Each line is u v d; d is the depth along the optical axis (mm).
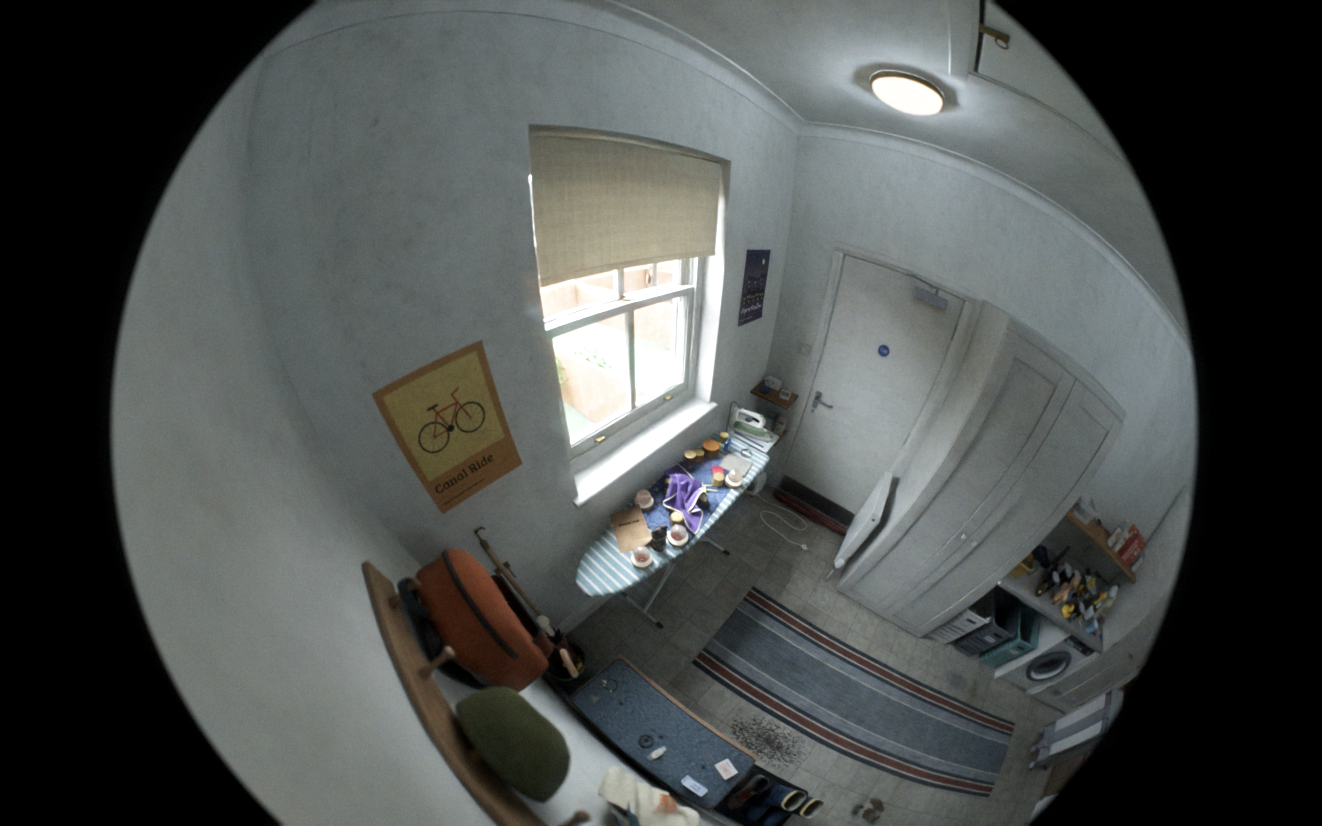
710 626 1772
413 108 269
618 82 521
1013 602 1037
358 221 335
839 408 1957
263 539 139
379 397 532
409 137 309
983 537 965
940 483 1106
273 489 196
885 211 1152
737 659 1580
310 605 171
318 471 369
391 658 268
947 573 1187
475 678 519
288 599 137
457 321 616
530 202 597
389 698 195
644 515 1419
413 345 556
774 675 1469
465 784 158
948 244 984
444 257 521
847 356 1758
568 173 650
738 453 1751
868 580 1651
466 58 255
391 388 549
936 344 1294
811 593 1899
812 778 873
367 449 546
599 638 1701
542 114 471
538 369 857
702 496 1420
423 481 699
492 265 616
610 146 678
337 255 334
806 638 1638
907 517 1304
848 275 1510
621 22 359
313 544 248
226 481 101
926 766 632
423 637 437
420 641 411
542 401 918
